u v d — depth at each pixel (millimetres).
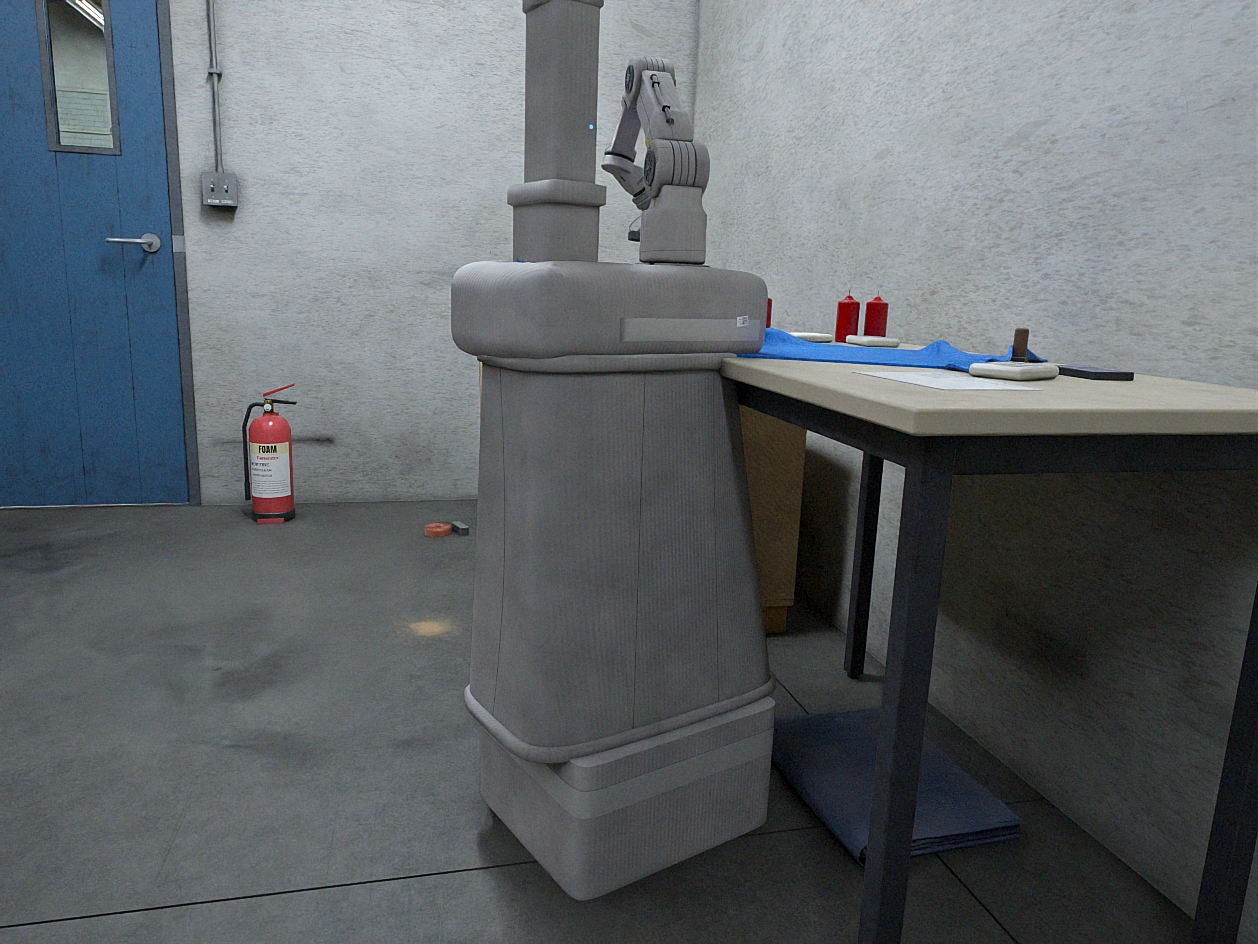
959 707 1871
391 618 2356
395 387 3512
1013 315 1687
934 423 828
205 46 3117
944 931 1266
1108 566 1463
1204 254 1278
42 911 1240
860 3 2243
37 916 1230
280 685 1948
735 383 1394
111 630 2211
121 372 3264
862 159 2244
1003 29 1704
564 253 1209
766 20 2836
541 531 1226
